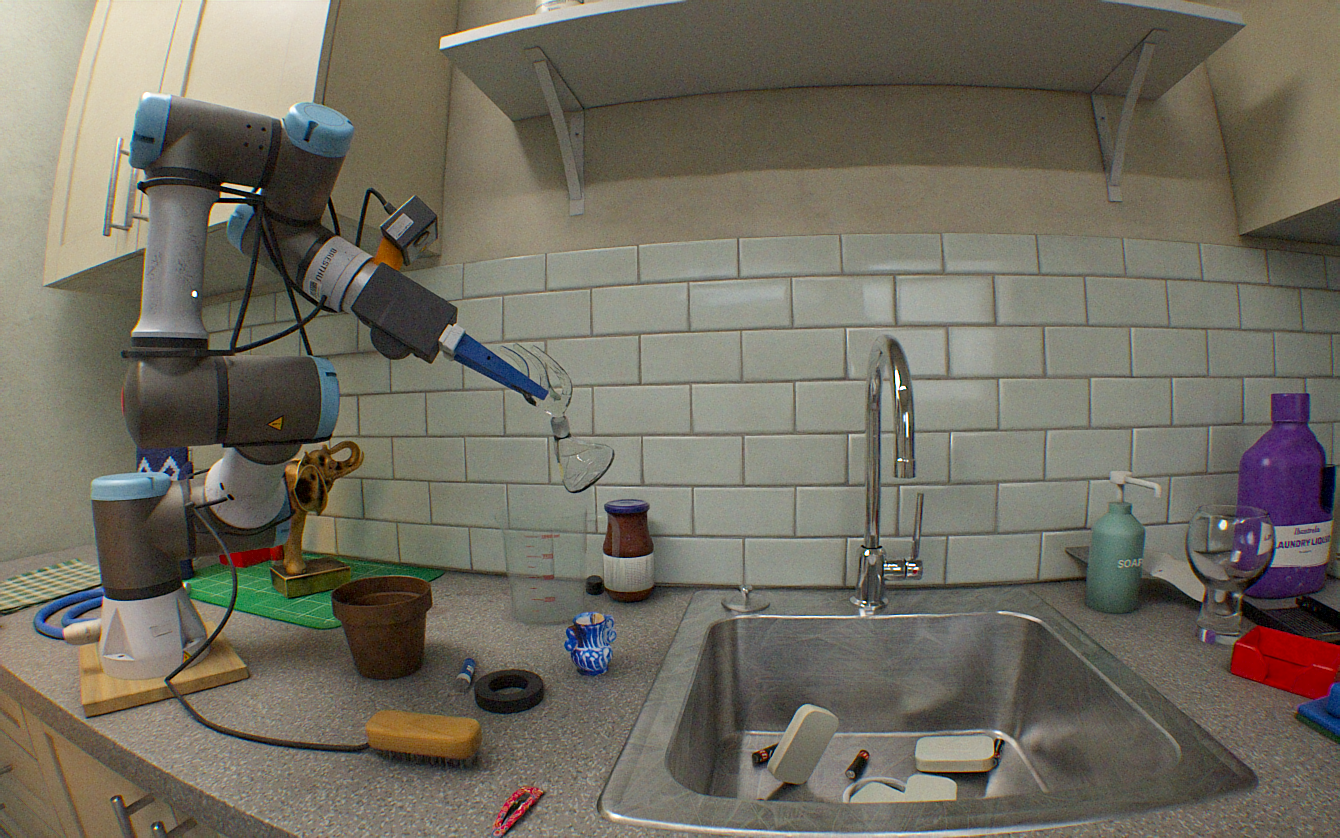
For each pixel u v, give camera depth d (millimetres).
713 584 851
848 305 798
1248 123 590
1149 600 618
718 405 840
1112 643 521
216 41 664
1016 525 755
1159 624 542
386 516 963
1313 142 471
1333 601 469
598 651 566
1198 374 685
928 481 782
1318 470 505
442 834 315
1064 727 504
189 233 348
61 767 454
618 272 865
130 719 376
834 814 331
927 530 783
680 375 850
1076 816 279
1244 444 667
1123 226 712
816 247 805
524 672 544
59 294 881
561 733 454
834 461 809
